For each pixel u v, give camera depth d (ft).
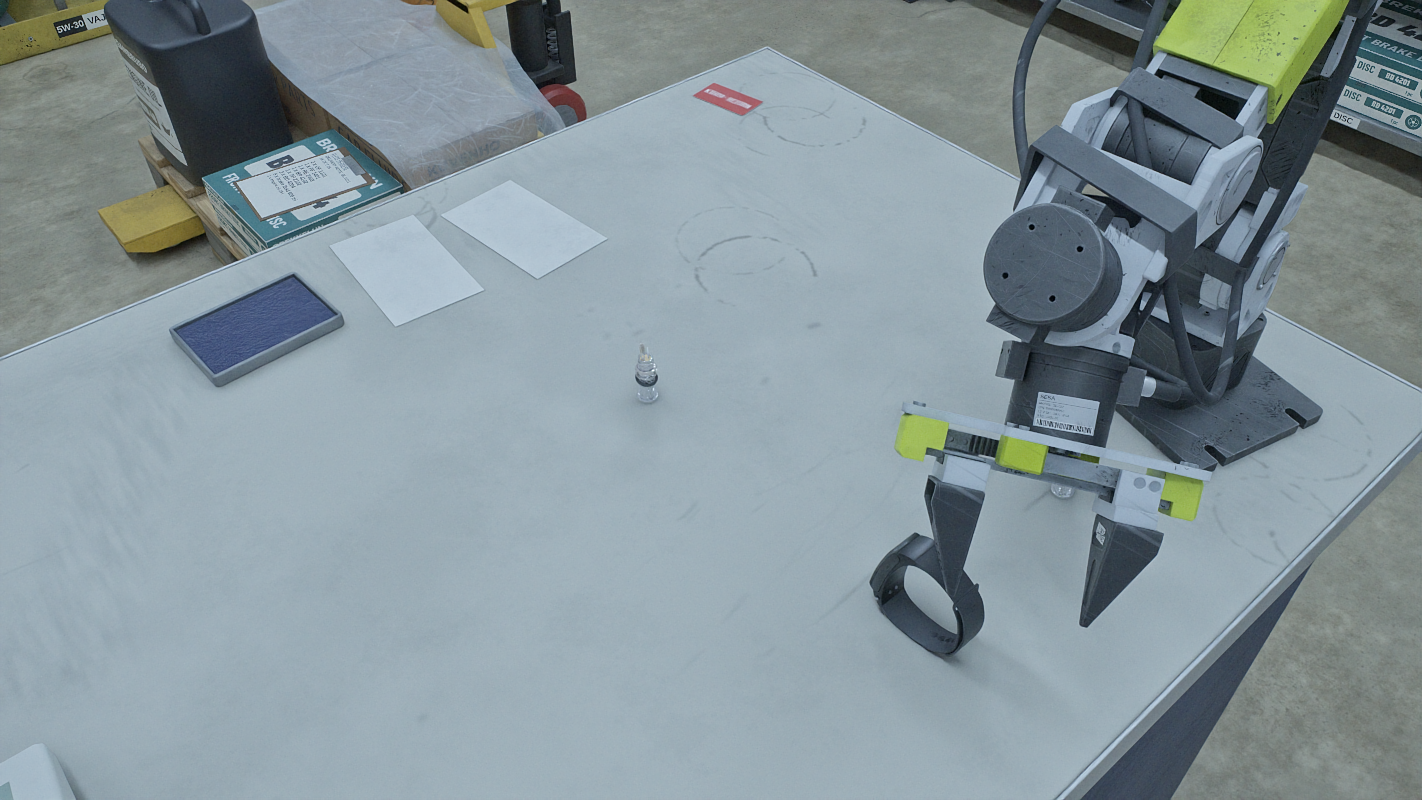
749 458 2.591
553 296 3.025
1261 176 2.285
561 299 3.016
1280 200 2.205
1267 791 5.117
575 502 2.492
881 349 2.870
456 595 2.308
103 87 9.875
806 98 3.812
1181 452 2.564
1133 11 9.977
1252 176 1.868
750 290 3.046
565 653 2.207
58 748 2.057
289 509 2.476
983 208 3.334
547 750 2.056
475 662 2.191
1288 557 2.383
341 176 7.251
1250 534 2.429
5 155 9.056
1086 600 1.950
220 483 2.531
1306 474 2.557
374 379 2.784
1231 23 1.867
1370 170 8.928
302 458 2.588
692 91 3.846
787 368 2.816
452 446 2.617
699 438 2.637
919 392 2.753
